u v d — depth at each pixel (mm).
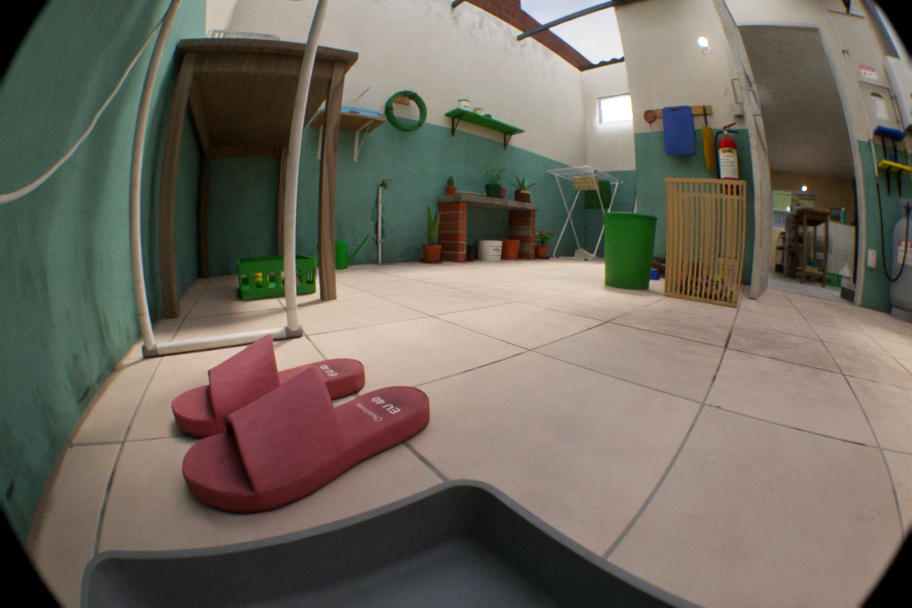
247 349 300
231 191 1540
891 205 521
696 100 1646
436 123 2366
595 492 206
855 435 134
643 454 243
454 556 152
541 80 3078
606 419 313
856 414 163
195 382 336
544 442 281
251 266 884
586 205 3533
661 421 293
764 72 1889
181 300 857
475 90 2546
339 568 121
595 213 3835
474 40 2436
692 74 1599
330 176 871
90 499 85
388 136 2138
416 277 1495
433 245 2327
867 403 166
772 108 2529
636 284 1245
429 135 2347
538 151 3172
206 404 257
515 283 1351
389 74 2030
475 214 2756
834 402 214
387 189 2212
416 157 2312
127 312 398
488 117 2459
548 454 262
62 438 111
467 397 376
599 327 681
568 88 3414
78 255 207
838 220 3579
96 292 266
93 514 76
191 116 904
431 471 241
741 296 1137
